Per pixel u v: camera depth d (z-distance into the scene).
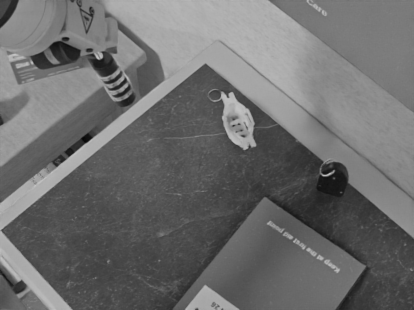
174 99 0.983
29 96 1.166
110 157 0.942
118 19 1.271
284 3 0.622
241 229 0.885
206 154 0.944
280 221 0.890
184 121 0.967
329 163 0.868
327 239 0.890
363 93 0.858
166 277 0.867
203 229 0.896
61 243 0.886
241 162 0.939
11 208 0.910
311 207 0.910
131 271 0.870
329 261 0.866
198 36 1.084
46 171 1.748
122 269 0.871
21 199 0.916
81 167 0.935
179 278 0.866
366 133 0.910
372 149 0.924
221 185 0.924
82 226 0.896
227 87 0.992
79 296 0.855
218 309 0.838
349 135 0.945
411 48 0.535
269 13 0.897
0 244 0.887
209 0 0.988
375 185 0.927
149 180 0.926
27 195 0.919
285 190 0.921
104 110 1.287
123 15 1.242
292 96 0.991
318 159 0.941
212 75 1.001
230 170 0.934
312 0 0.589
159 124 0.965
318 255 0.869
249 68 1.010
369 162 0.948
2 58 1.201
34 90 1.171
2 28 0.519
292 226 0.887
